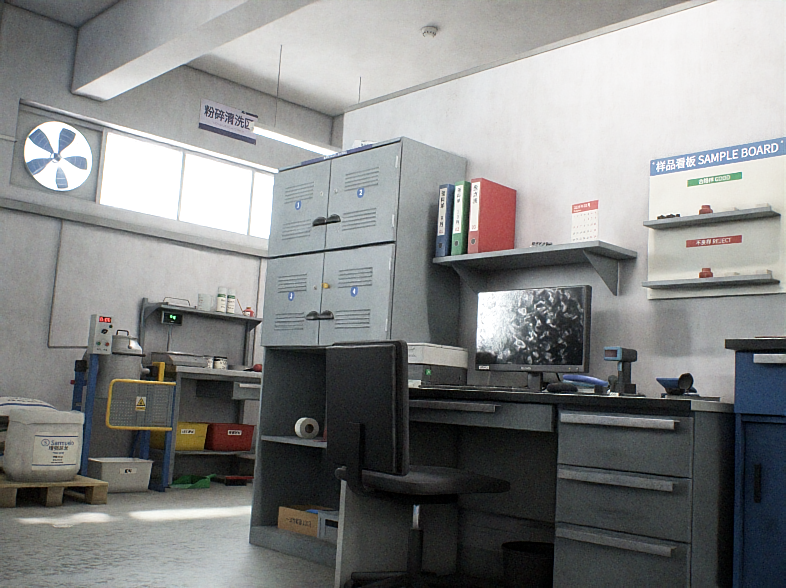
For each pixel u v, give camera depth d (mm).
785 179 2777
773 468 2220
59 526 4057
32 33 5992
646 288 3113
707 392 2893
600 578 2349
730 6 3014
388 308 3461
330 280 3752
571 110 3462
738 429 2279
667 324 3034
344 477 2952
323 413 4301
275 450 4086
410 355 3266
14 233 5843
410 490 2656
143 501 5153
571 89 3476
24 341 5854
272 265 4083
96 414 6188
